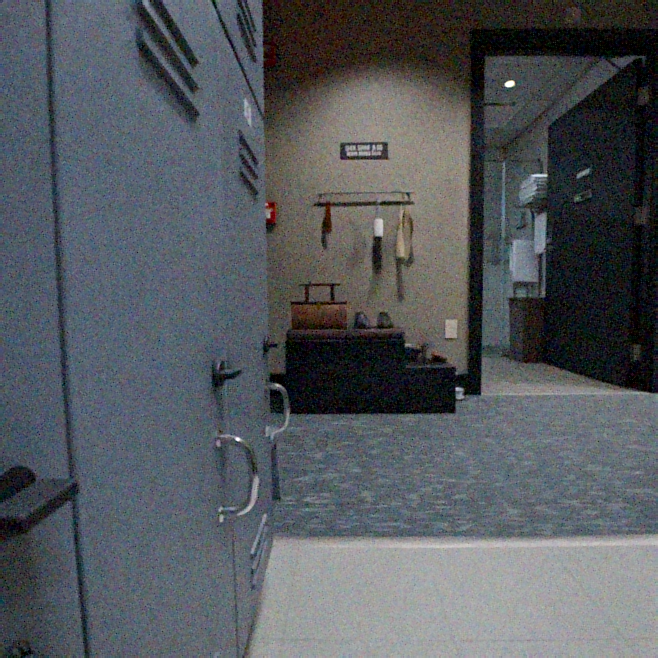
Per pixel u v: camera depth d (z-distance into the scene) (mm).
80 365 221
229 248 526
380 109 2480
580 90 3385
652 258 2510
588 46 2431
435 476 1399
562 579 867
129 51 273
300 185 2529
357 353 2160
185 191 376
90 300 230
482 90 2435
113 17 252
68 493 171
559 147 3414
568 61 3139
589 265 3056
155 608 304
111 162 252
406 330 2576
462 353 2576
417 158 2495
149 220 304
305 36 2460
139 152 288
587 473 1397
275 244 2561
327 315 2177
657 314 2502
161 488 319
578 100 3419
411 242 2477
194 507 391
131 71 276
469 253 2528
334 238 2547
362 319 2268
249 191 645
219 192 483
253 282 671
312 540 1026
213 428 453
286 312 2591
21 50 178
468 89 2454
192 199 394
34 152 187
